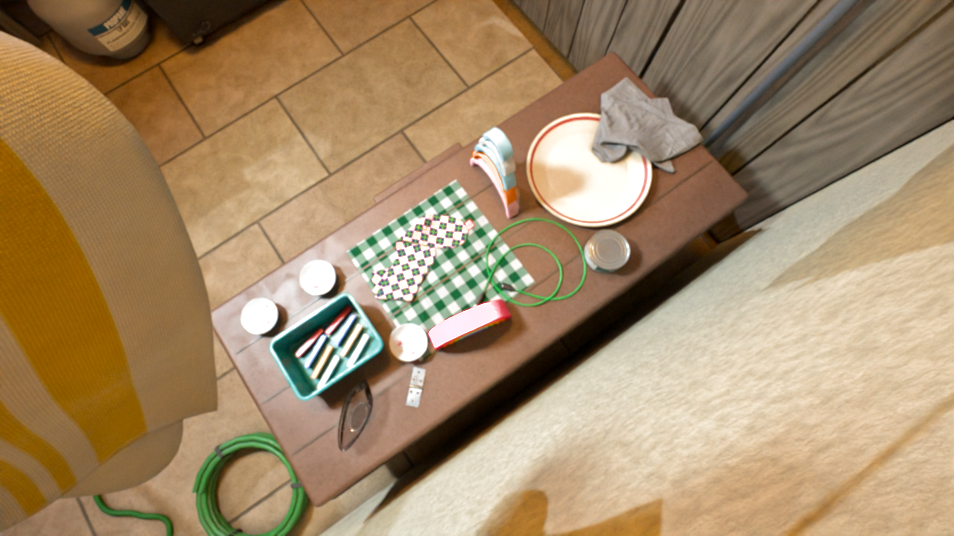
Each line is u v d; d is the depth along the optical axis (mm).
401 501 936
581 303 963
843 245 515
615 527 277
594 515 310
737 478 240
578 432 534
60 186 122
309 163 1667
